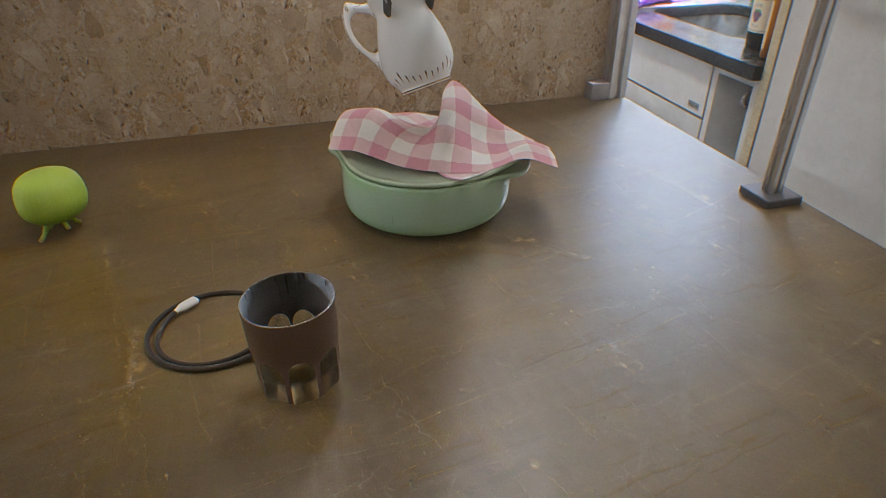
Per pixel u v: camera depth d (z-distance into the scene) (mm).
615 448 495
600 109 1228
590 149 1046
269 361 510
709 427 512
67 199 783
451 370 577
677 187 912
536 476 473
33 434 518
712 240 777
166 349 610
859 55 983
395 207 754
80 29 1007
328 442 505
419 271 726
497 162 774
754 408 530
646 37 1536
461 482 469
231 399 549
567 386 556
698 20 1793
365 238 796
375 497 459
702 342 606
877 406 529
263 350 505
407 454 493
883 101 953
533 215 843
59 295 695
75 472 483
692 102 1420
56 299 688
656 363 581
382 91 1191
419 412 532
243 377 574
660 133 1107
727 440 500
